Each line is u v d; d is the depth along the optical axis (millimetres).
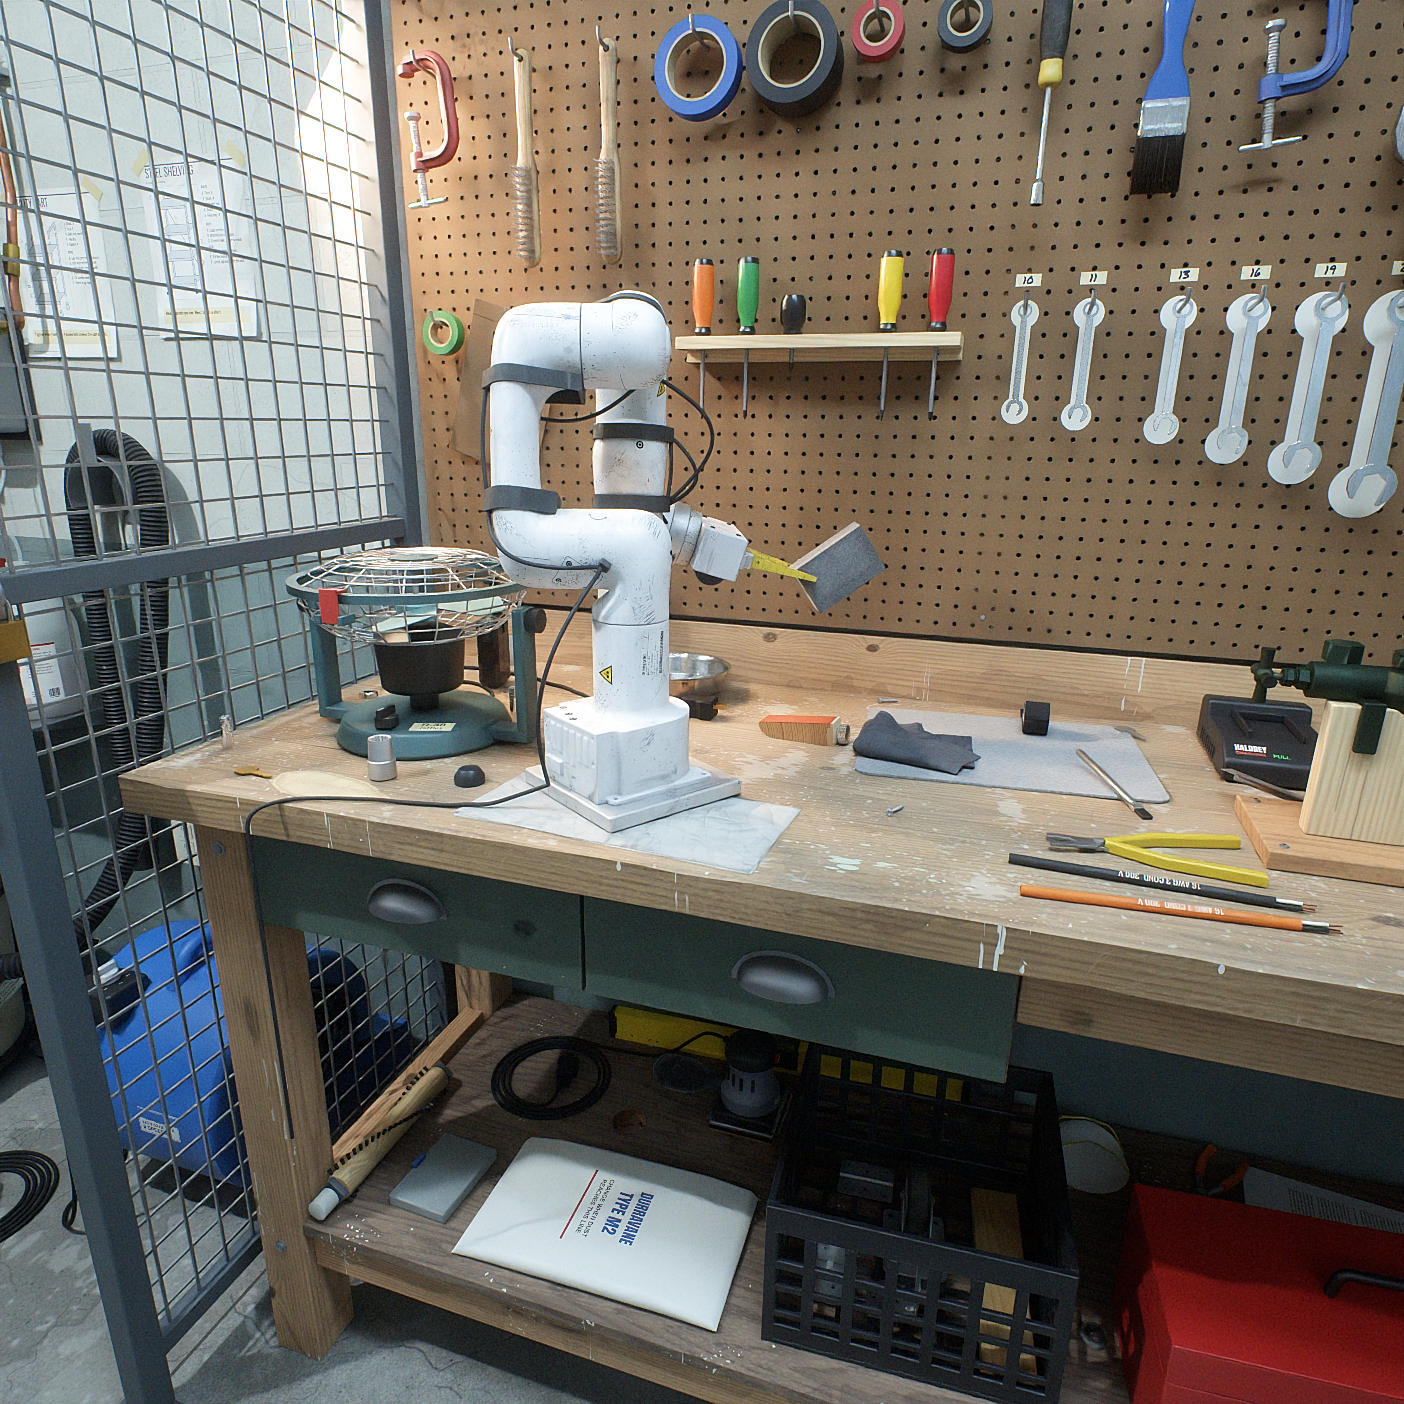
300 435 1596
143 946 1560
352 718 1142
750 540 1392
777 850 872
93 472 1708
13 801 955
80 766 2013
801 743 1166
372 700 1216
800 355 1260
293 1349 1323
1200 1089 1405
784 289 1255
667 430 1027
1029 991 828
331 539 1371
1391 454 1089
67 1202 1571
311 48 1398
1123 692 1263
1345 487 1113
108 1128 1105
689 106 1182
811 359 1257
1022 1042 1478
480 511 1525
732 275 1271
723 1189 1274
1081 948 732
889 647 1349
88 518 1730
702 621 1440
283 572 1690
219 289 1564
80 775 2021
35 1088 1836
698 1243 1188
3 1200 1573
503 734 1133
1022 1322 981
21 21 1545
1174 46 1017
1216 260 1091
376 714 1090
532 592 1509
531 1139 1371
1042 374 1183
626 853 862
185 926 1629
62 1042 1038
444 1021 1819
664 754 944
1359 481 1072
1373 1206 1286
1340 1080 762
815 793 1008
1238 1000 703
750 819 932
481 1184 1306
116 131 1005
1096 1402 1024
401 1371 1299
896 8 1089
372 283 1429
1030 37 1093
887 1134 1345
